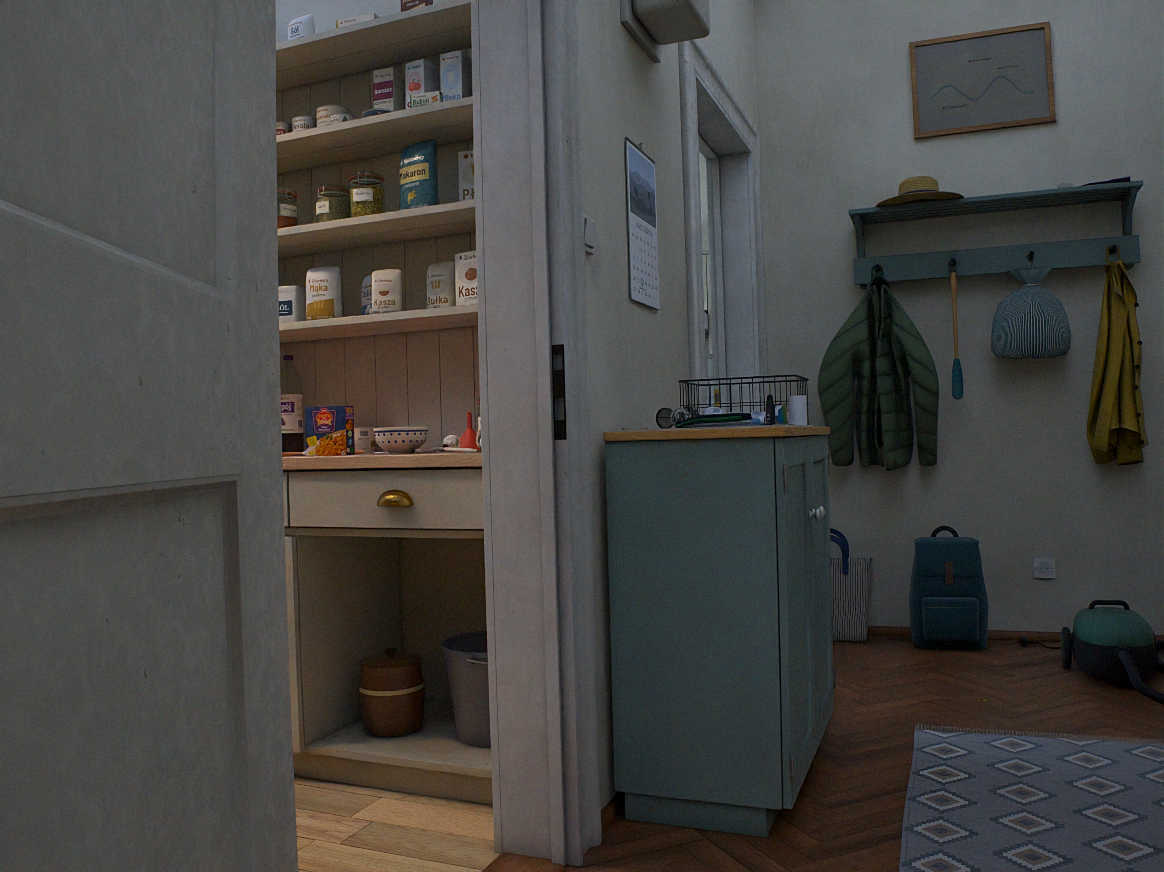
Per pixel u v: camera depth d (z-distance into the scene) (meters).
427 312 2.474
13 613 0.528
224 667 0.845
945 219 3.824
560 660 1.879
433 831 2.055
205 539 0.813
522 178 1.906
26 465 0.525
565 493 1.873
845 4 3.969
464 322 2.615
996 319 3.621
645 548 2.061
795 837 1.966
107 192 0.652
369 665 2.434
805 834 1.979
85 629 0.607
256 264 0.924
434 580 2.766
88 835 0.596
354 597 2.593
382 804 2.218
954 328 3.691
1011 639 3.717
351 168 2.873
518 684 1.915
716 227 3.877
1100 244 3.513
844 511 3.988
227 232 0.862
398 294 2.598
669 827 2.044
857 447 3.966
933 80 3.821
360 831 2.060
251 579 0.886
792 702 1.973
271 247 0.971
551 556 1.871
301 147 2.721
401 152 2.803
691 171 2.867
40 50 0.566
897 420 3.818
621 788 2.085
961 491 3.807
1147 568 3.542
